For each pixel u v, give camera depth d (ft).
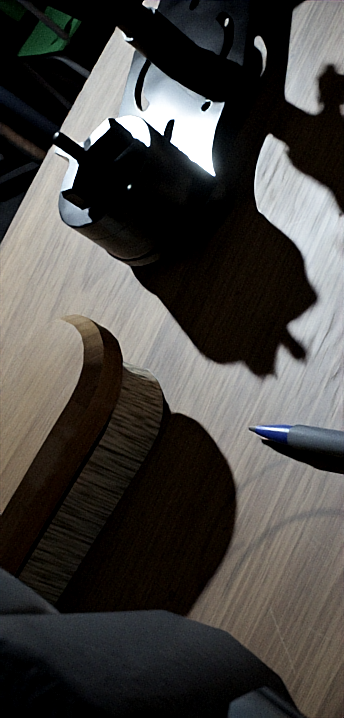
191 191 1.131
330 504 0.864
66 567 1.068
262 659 0.839
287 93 1.178
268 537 0.900
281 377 0.979
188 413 1.056
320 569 0.840
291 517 0.891
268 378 0.992
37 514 1.005
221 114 1.185
